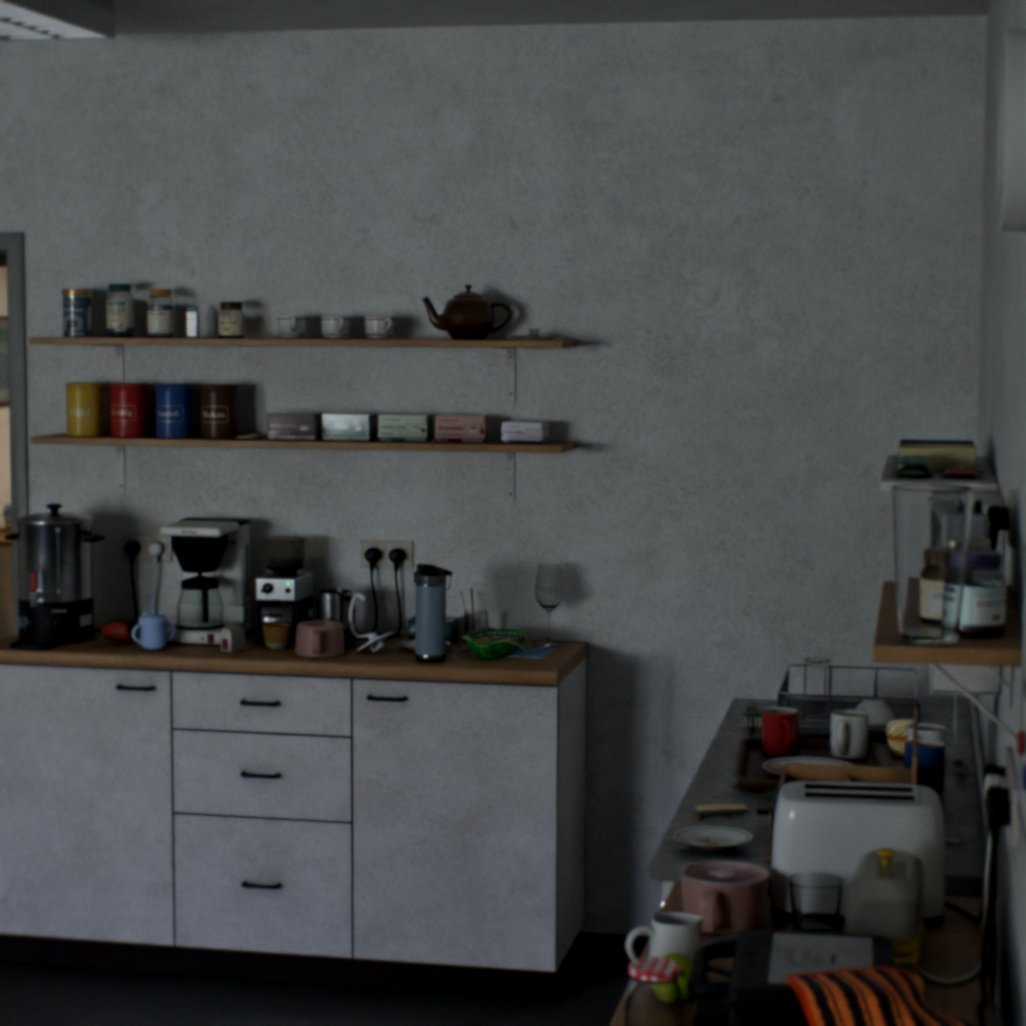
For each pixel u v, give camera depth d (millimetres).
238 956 5642
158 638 5596
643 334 5689
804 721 4765
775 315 5614
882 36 5490
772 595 5687
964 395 5536
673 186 5635
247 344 5683
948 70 5465
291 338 5734
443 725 5404
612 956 5861
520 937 5417
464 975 5521
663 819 5805
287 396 5904
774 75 5555
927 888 3154
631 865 5835
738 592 5704
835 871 3165
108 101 5927
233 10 5416
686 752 5774
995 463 4118
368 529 5894
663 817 5804
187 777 5557
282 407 5910
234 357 5924
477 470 5816
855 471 5611
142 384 5845
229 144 5868
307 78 5806
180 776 5561
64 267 5999
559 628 5812
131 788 5592
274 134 5840
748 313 5628
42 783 5642
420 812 5438
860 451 5604
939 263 5517
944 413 5551
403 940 5481
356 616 5925
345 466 5890
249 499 5955
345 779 5470
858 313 5570
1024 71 2765
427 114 5749
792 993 2544
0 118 5995
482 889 5425
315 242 5846
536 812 5377
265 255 5878
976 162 5473
